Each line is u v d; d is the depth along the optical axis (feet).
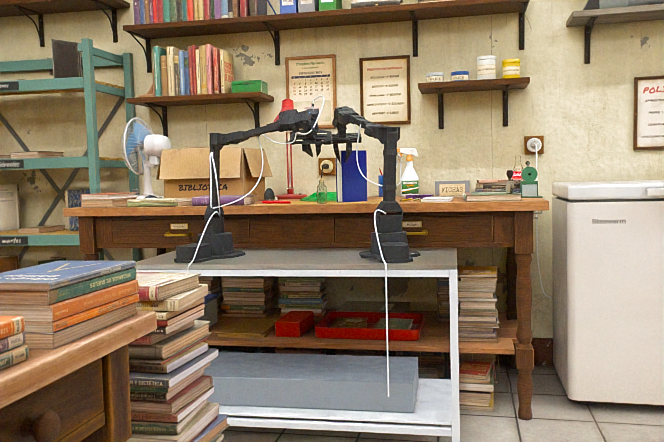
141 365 3.678
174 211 8.841
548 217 10.286
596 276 8.300
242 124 11.186
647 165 9.948
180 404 3.735
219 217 7.941
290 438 7.807
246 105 11.148
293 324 9.073
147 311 3.282
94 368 2.979
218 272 7.179
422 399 7.582
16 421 2.476
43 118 11.933
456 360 6.771
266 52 11.012
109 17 11.323
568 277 8.421
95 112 10.320
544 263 10.348
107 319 2.975
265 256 7.774
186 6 10.520
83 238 9.227
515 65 9.752
